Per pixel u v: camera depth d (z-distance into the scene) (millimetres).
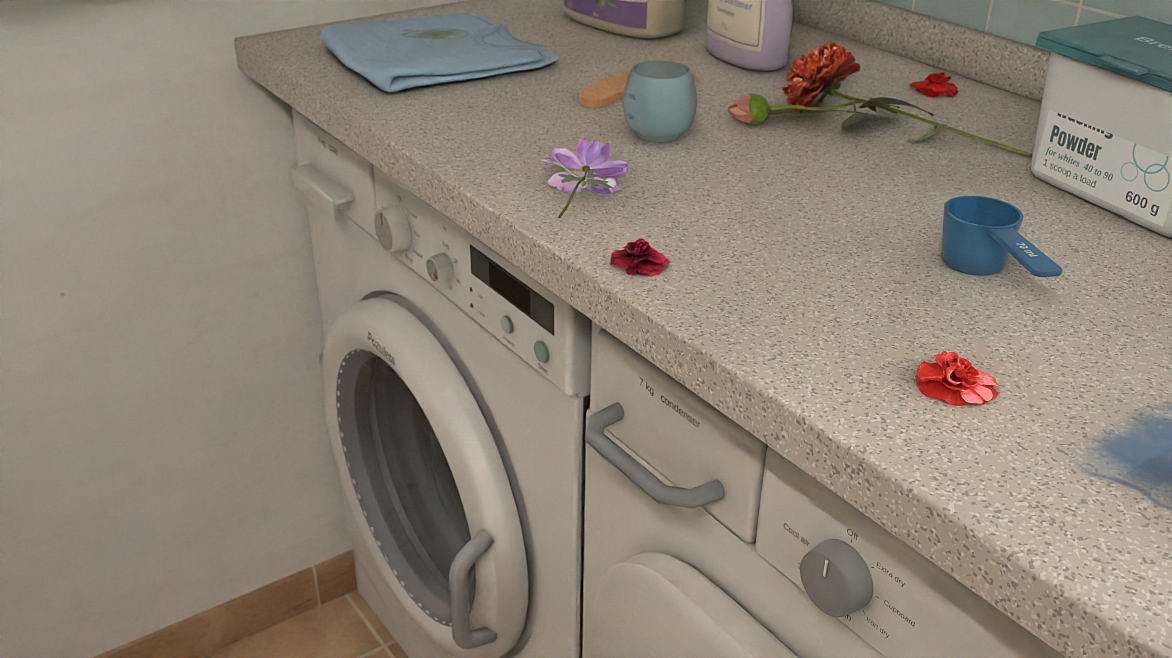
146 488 1511
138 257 1367
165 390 1465
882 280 821
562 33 1350
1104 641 537
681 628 878
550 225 893
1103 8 1086
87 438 1429
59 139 1255
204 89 1326
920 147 1048
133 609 1582
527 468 1132
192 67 1307
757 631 847
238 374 1519
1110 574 558
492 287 1058
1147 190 886
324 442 1653
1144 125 876
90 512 1477
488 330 1096
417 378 1185
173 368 1458
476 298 1096
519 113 1111
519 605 1203
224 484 1582
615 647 980
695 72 1229
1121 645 530
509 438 1146
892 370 717
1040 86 1155
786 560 801
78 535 1481
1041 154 969
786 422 686
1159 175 874
